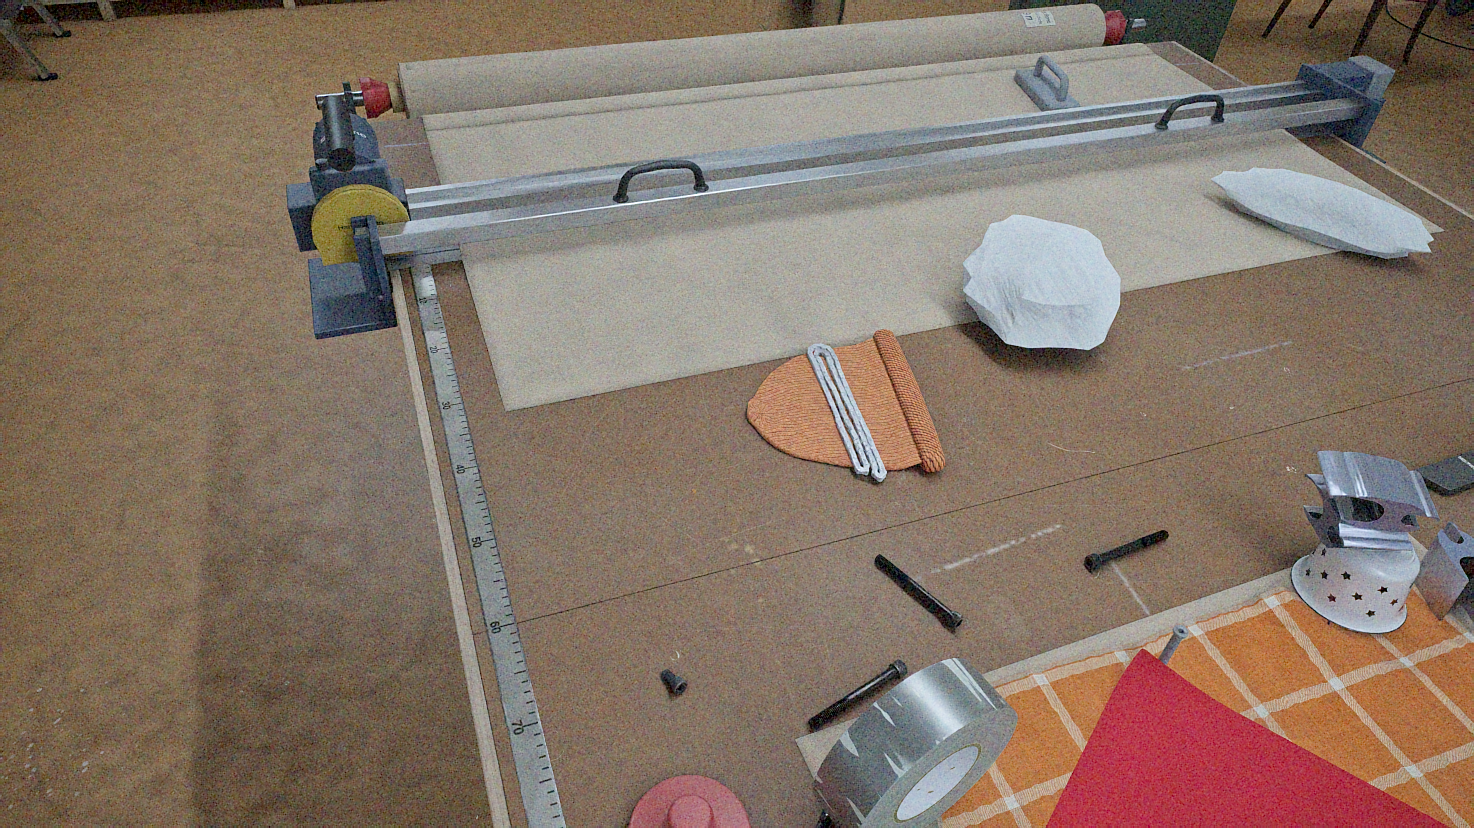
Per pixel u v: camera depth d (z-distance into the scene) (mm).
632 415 1052
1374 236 1346
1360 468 851
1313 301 1292
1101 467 1033
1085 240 1187
